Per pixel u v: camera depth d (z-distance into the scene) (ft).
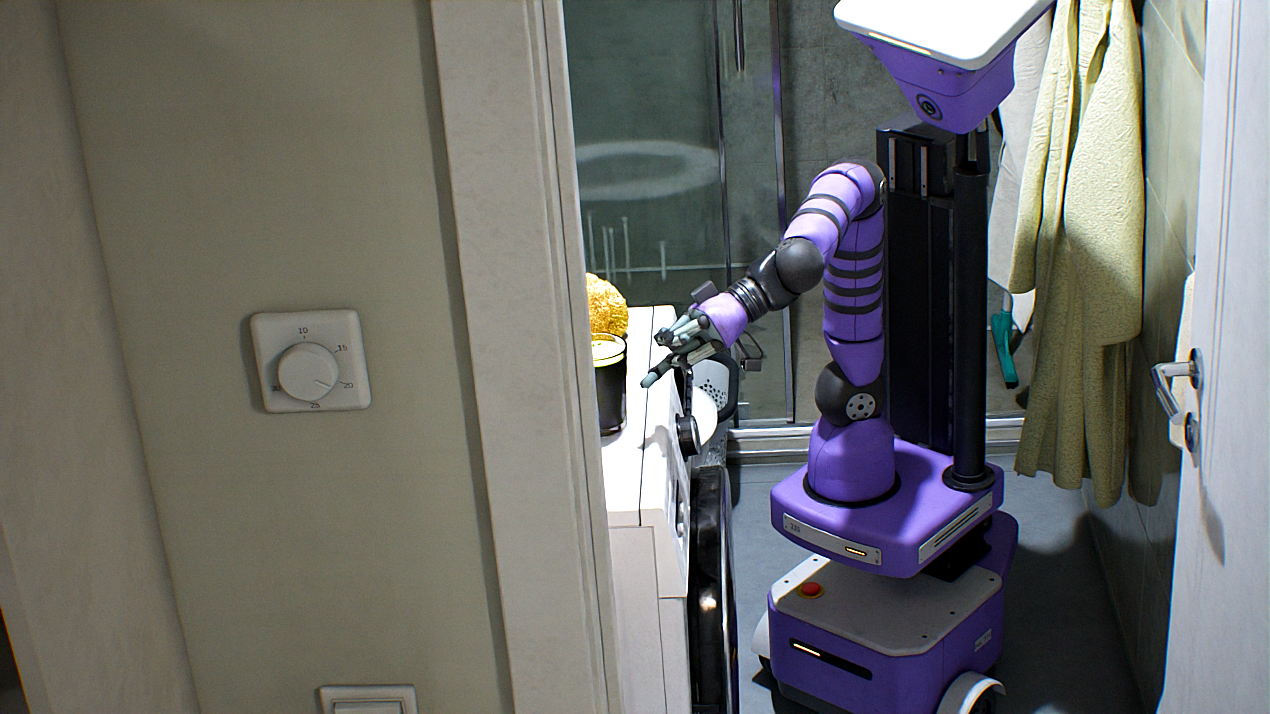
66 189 4.703
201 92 4.764
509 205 4.825
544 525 5.246
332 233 4.928
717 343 8.789
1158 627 11.012
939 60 9.206
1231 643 7.619
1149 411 11.073
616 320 9.813
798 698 11.528
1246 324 7.189
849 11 9.636
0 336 4.245
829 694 11.292
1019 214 11.388
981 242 10.063
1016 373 15.116
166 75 4.745
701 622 9.204
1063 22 10.826
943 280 10.580
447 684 5.560
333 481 5.262
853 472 10.536
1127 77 10.619
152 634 5.219
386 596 5.427
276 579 5.414
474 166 4.781
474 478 5.244
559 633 5.405
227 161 4.846
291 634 5.498
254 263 4.973
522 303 4.947
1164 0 10.070
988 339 15.649
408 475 5.246
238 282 4.998
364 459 5.227
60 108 4.675
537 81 4.722
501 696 5.573
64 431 4.625
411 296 5.002
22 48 4.428
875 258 10.033
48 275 4.560
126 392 5.105
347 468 5.242
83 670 4.665
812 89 16.420
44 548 4.453
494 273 4.911
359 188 4.870
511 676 5.481
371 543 5.349
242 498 5.296
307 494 5.283
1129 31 10.555
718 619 9.200
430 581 5.400
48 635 4.446
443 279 4.978
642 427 9.154
